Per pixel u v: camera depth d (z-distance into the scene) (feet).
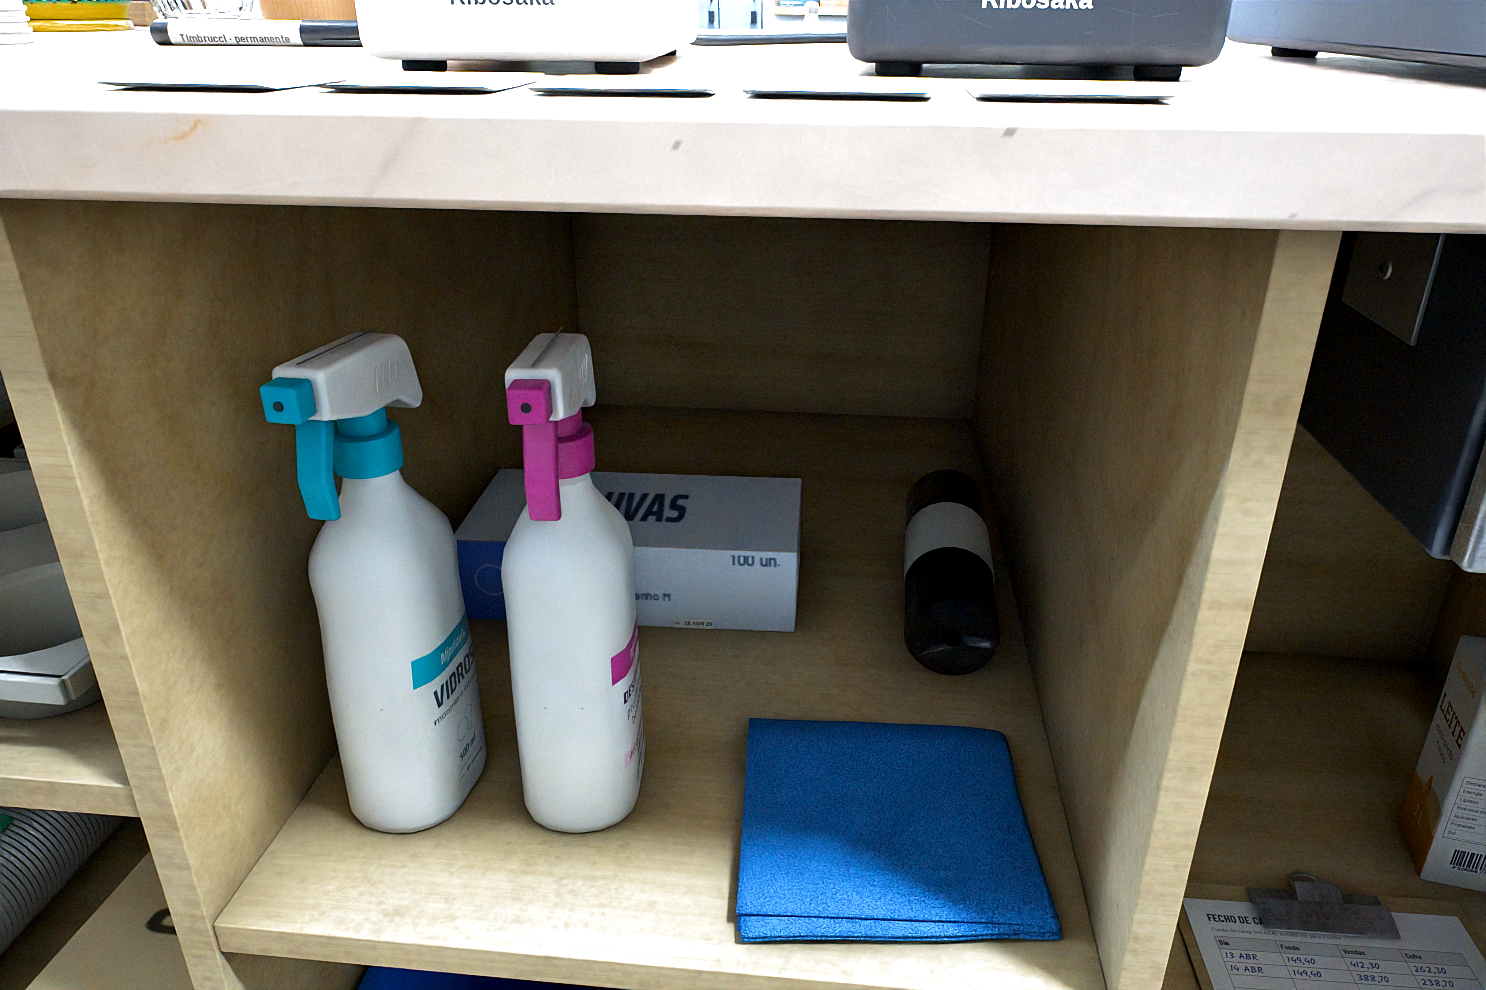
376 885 1.677
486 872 1.703
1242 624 1.200
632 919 1.617
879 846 1.713
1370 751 3.303
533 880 1.688
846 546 2.721
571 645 1.630
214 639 1.577
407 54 1.331
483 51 1.324
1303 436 3.456
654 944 1.575
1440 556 1.139
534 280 3.043
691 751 1.978
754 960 1.550
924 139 0.947
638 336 3.550
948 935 1.564
